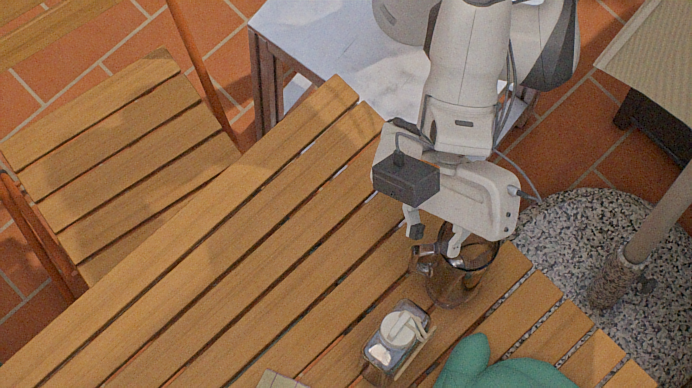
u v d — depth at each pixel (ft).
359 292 6.066
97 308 6.021
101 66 9.067
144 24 9.174
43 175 7.192
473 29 5.024
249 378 5.929
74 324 5.995
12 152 7.232
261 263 6.102
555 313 6.049
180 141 7.269
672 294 8.378
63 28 6.807
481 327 6.022
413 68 7.127
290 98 8.521
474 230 5.244
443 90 5.135
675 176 8.879
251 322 6.012
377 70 7.120
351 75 7.108
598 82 9.091
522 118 8.760
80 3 6.779
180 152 7.250
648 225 7.018
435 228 6.171
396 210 6.196
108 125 7.292
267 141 6.296
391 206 6.202
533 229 8.506
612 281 7.812
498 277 6.100
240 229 6.153
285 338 5.991
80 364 5.936
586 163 8.898
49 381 5.909
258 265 6.099
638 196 8.829
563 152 8.921
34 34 6.737
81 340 5.972
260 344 5.980
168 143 7.264
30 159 7.221
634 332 8.291
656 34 4.488
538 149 8.925
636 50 4.597
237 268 6.092
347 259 6.115
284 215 6.181
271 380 5.923
